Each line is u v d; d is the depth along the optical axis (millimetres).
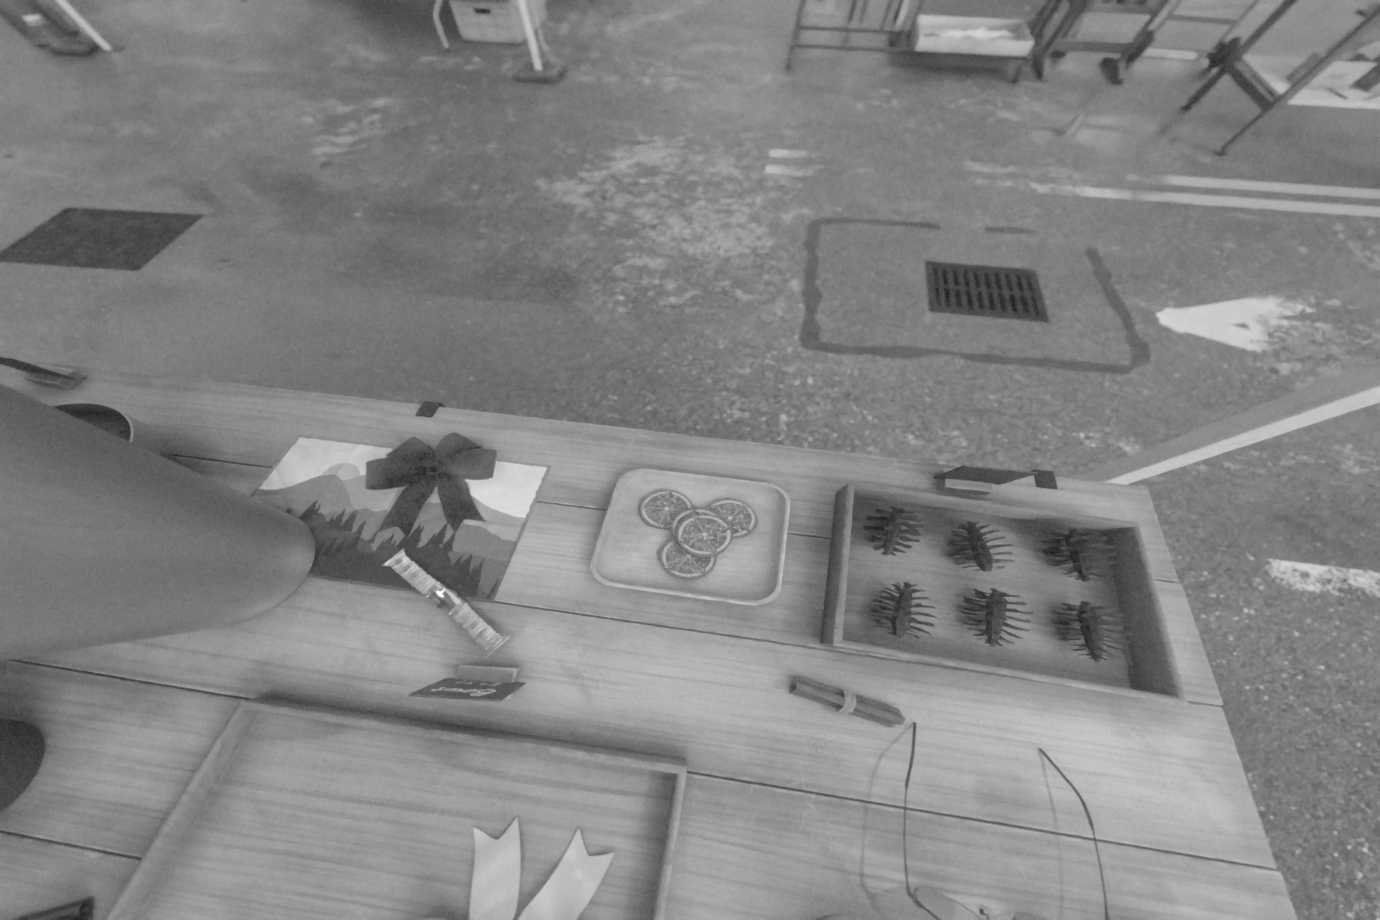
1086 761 404
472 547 506
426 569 492
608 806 383
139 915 348
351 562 496
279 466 559
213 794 388
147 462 354
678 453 569
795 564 496
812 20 2976
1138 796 391
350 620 466
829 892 360
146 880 349
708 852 372
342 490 541
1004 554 451
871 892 360
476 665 434
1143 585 447
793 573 491
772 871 366
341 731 411
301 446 574
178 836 367
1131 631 447
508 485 546
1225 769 401
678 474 535
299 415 600
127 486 326
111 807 388
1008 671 402
